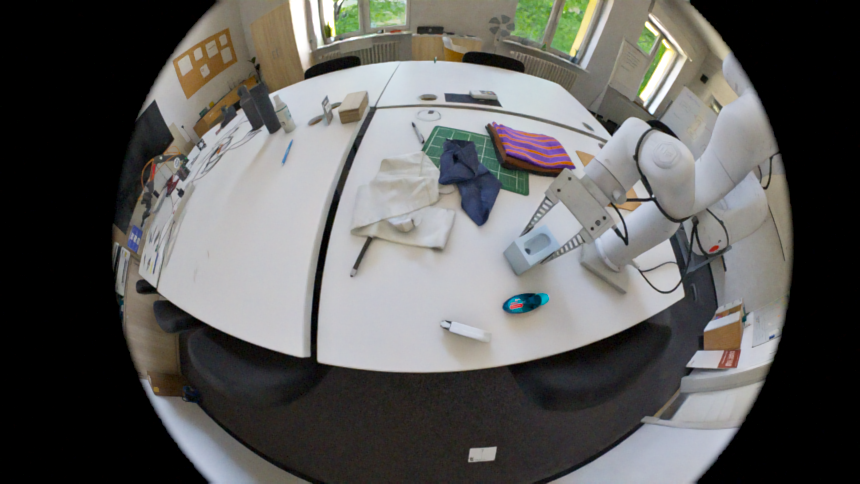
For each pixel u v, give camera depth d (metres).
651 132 0.129
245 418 0.433
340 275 0.332
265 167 0.402
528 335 0.320
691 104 0.587
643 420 0.627
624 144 0.173
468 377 0.872
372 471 0.530
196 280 0.220
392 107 0.596
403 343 0.297
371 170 0.446
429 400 0.799
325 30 1.222
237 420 0.383
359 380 0.798
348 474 0.478
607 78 1.896
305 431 0.569
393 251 0.364
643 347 0.276
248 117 0.440
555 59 1.877
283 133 0.479
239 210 0.332
